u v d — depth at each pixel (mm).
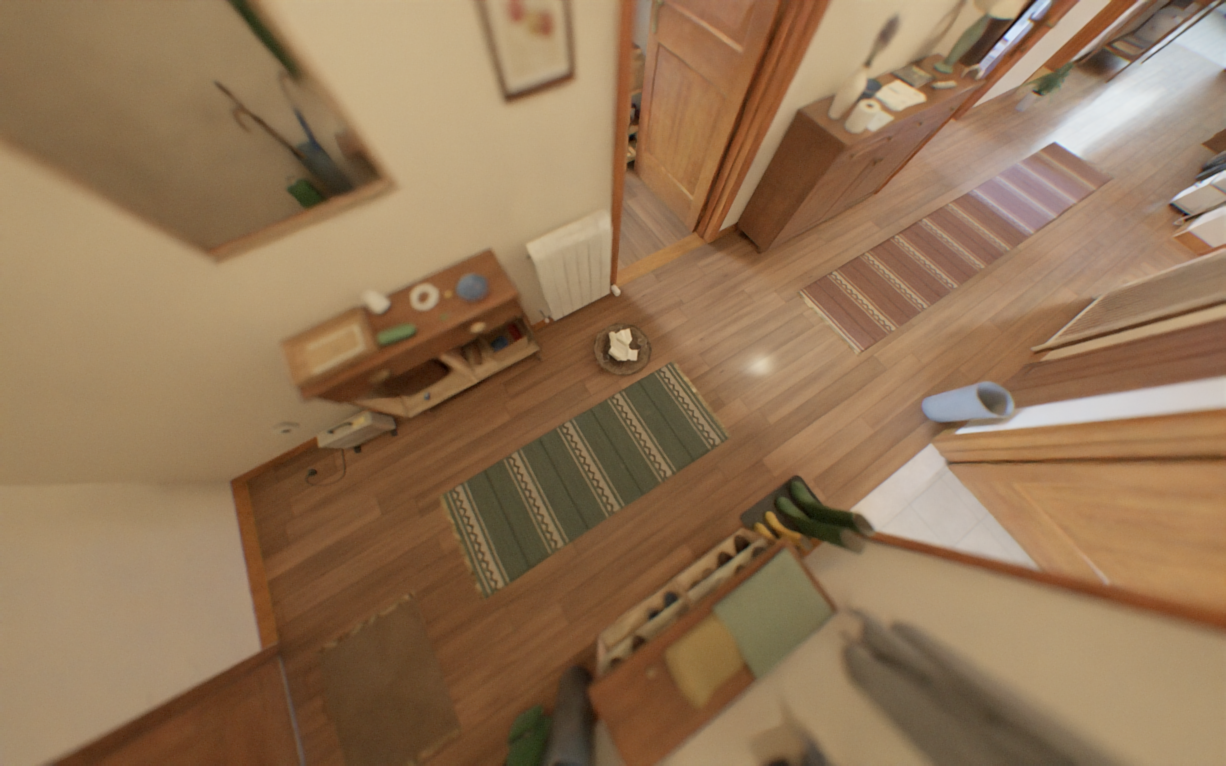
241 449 1434
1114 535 1181
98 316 729
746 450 1713
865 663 732
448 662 1383
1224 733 435
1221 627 520
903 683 657
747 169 1681
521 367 1891
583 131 1012
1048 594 751
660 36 1609
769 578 1068
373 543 1553
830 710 810
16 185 508
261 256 820
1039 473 1307
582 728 1046
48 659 860
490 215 1099
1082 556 1312
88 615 969
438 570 1512
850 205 2225
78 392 842
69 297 670
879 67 1529
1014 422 1448
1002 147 2635
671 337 1961
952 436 1632
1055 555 1404
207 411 1147
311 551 1540
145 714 958
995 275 2137
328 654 1387
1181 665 522
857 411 1789
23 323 660
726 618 1030
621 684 999
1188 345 1203
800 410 1792
